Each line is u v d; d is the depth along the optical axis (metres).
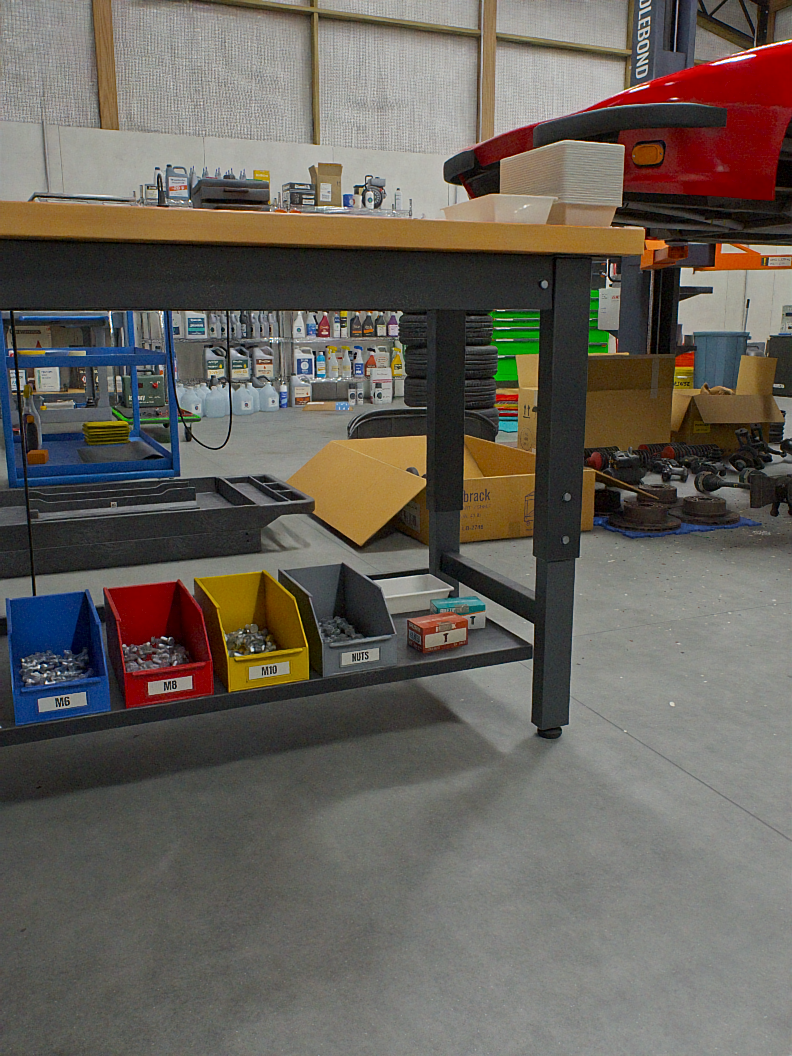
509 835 1.465
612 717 1.896
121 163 8.038
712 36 10.282
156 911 1.278
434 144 9.244
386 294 1.488
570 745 1.773
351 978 1.148
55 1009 1.097
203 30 8.194
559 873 1.365
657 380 5.279
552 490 1.680
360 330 8.748
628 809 1.542
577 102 9.764
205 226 1.307
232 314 8.295
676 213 3.901
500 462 4.202
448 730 1.838
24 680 1.543
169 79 8.170
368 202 8.503
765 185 3.272
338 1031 1.063
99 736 1.813
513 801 1.568
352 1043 1.045
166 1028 1.068
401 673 1.666
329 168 8.363
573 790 1.604
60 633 1.678
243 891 1.323
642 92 3.107
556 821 1.505
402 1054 1.030
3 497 3.461
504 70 9.391
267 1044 1.044
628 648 2.292
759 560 3.119
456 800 1.571
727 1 10.264
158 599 1.737
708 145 3.164
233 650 1.660
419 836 1.462
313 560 3.126
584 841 1.448
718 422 5.238
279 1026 1.071
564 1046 1.041
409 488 3.321
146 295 1.343
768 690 2.033
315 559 3.139
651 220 4.165
